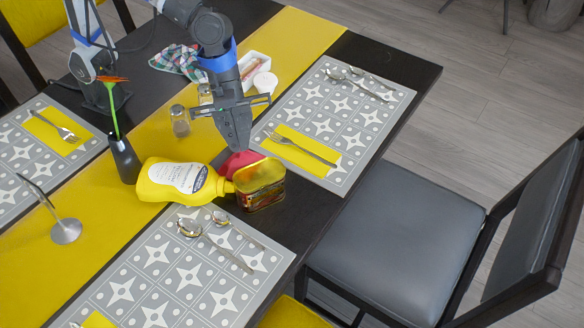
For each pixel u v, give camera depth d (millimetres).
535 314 1516
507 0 2435
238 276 801
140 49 888
